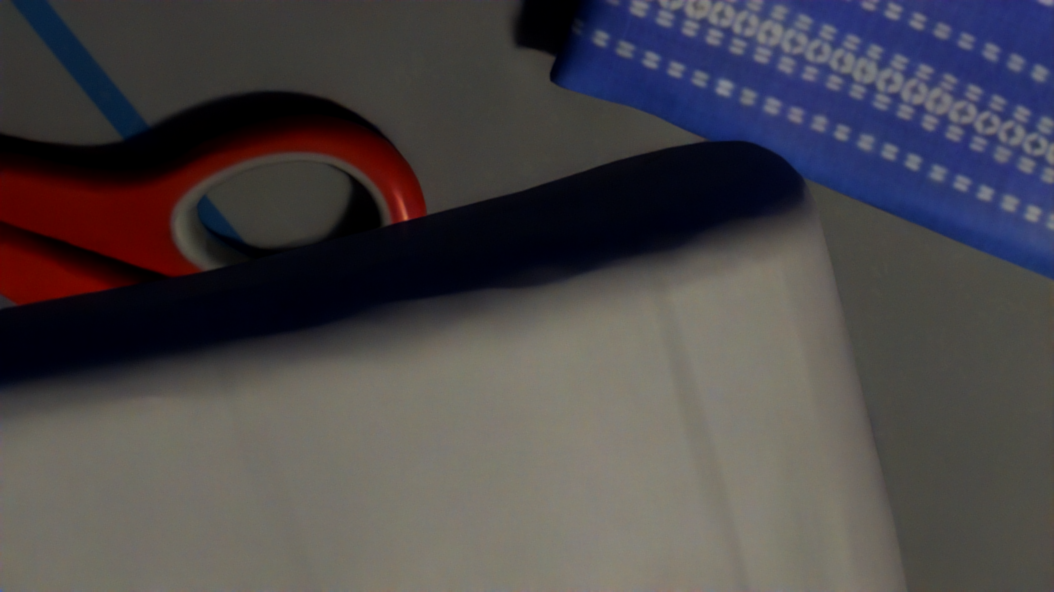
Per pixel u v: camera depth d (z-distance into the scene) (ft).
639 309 0.257
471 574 0.249
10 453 0.242
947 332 1.174
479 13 1.130
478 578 0.249
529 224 0.270
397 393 0.245
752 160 0.342
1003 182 1.094
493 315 0.249
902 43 1.075
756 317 0.273
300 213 1.188
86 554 0.244
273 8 1.141
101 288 1.182
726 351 0.266
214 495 0.245
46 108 1.179
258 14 1.144
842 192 1.107
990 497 1.213
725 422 0.265
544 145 1.156
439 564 0.248
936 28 1.072
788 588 0.271
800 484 0.277
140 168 1.165
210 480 0.244
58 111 1.179
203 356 0.244
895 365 1.185
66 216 1.164
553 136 1.153
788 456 0.275
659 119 1.143
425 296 0.248
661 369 0.258
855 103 1.091
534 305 0.250
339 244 0.451
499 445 0.248
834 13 1.073
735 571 0.264
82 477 0.243
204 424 0.244
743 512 0.266
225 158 1.140
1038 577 1.231
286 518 0.245
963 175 1.095
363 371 0.244
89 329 0.249
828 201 1.151
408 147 1.165
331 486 0.245
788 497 0.274
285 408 0.244
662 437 0.258
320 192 1.181
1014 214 1.097
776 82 1.087
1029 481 1.206
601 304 0.254
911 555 1.234
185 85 1.165
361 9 1.136
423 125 1.159
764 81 1.087
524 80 1.142
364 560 0.247
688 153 0.377
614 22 1.079
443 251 0.257
